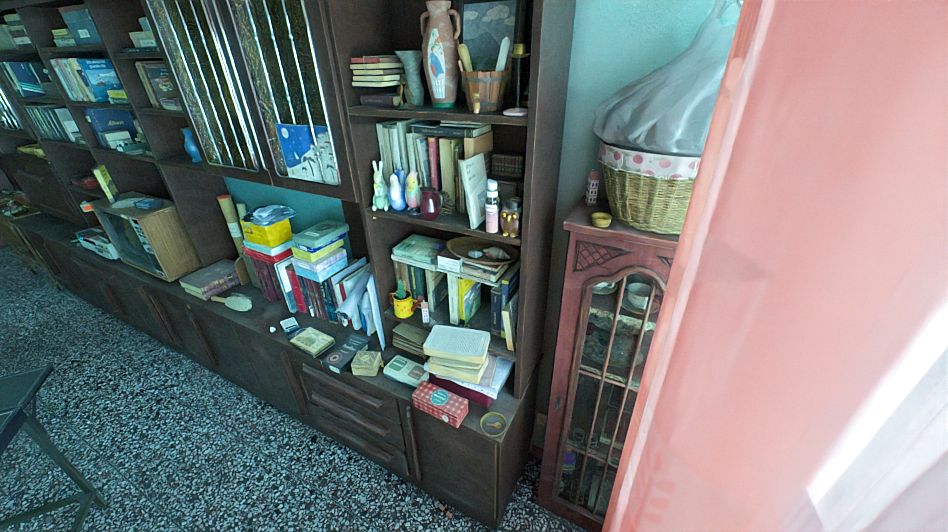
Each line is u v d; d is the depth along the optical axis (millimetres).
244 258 1981
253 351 1890
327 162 1257
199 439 2039
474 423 1278
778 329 136
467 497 1521
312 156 1270
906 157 100
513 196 1162
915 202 103
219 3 1151
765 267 133
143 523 1675
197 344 2258
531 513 1677
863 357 126
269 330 1737
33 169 2688
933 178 99
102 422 2149
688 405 181
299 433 2058
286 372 1751
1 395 1483
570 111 1095
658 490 217
